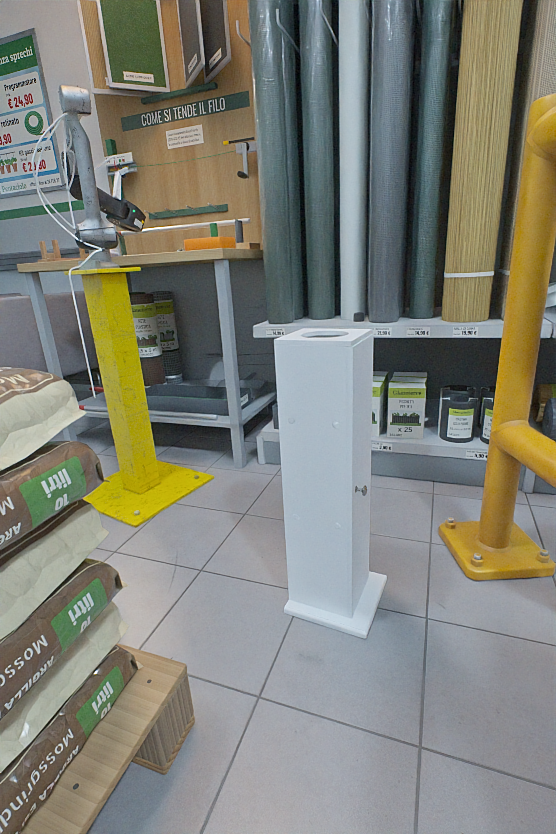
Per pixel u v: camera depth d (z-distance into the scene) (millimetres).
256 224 2094
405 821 642
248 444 2048
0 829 493
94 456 584
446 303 1448
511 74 1198
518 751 723
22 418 507
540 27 1136
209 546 1309
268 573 1179
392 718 788
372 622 999
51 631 525
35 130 2352
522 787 675
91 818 552
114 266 1387
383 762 719
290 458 918
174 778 714
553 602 1025
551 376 1861
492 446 1098
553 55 1131
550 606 1014
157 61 1960
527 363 994
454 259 1382
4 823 498
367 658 909
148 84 1971
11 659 479
